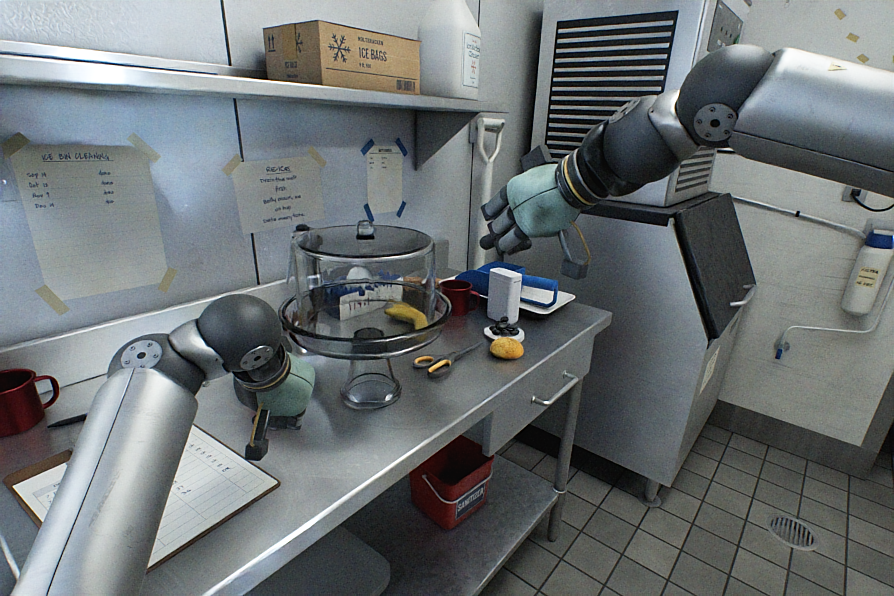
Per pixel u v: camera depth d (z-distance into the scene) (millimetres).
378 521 1452
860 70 317
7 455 713
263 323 452
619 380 1761
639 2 1471
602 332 1750
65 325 887
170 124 933
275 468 710
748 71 341
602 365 1788
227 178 1047
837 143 321
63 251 851
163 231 975
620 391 1771
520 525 1460
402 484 1603
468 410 874
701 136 377
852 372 1982
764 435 2264
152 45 877
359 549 1171
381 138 1353
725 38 1581
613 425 1830
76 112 818
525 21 1728
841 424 2058
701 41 1405
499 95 1724
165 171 948
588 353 1322
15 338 835
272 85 797
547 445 2196
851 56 1722
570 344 1174
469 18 1215
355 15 1185
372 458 740
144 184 922
